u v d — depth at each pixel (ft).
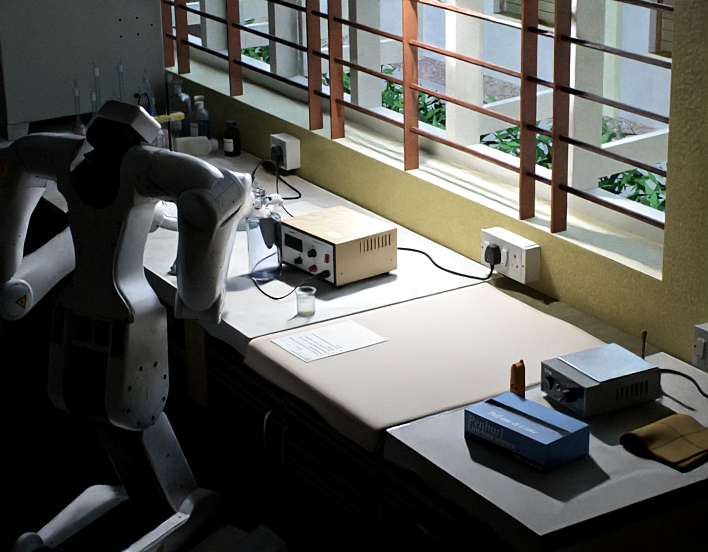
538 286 12.366
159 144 16.374
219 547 11.166
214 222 9.881
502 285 12.490
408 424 10.174
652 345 11.297
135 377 10.379
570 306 12.038
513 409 10.031
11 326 16.103
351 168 14.528
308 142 15.141
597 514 9.011
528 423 9.686
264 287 12.557
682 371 10.853
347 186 14.654
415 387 10.704
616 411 10.279
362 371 10.975
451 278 12.656
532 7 11.916
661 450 9.684
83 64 17.043
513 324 11.722
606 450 9.759
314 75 14.924
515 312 11.945
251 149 16.212
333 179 14.856
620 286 11.497
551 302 12.124
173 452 11.065
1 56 16.556
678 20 10.461
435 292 12.371
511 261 12.350
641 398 10.314
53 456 15.316
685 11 10.389
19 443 15.599
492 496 9.239
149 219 10.390
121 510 11.378
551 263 12.164
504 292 12.345
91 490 12.008
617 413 10.251
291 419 11.480
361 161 14.350
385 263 12.662
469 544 9.674
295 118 15.508
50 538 10.904
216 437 12.720
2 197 10.567
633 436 9.893
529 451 9.537
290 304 12.196
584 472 9.495
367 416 10.296
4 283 10.663
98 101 17.247
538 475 9.471
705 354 10.615
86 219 10.326
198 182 9.881
